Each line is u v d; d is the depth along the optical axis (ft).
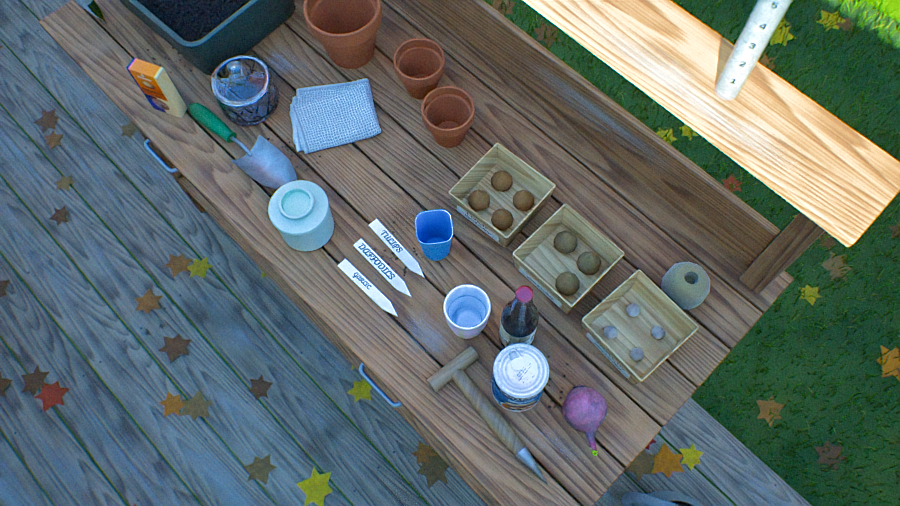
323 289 4.451
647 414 4.163
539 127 4.880
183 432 7.047
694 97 3.314
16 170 8.217
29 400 7.192
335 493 6.807
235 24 4.823
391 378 4.230
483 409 4.066
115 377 7.269
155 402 7.165
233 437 7.023
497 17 4.661
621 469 4.011
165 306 7.554
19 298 7.613
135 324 7.483
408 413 6.301
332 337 6.577
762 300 4.376
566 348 4.282
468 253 4.527
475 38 5.030
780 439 6.921
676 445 6.922
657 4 3.525
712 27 8.641
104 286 7.652
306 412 7.103
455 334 4.326
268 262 4.529
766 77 3.350
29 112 8.517
